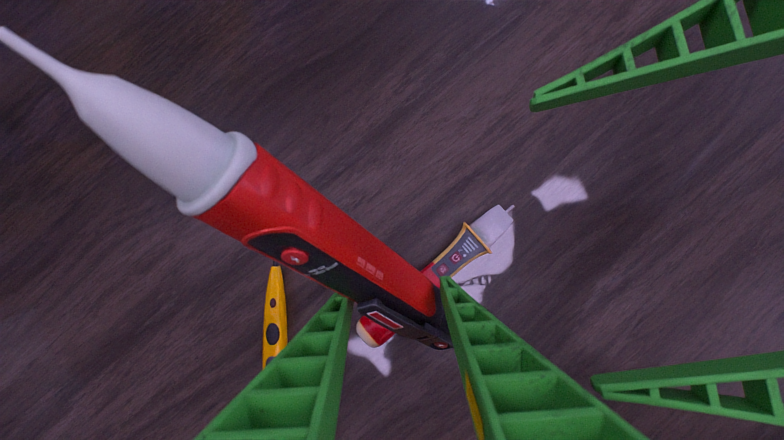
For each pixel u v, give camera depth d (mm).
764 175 327
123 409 328
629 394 108
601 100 338
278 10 356
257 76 351
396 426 319
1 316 340
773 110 331
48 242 344
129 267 339
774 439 307
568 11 346
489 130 339
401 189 337
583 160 333
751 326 316
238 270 336
